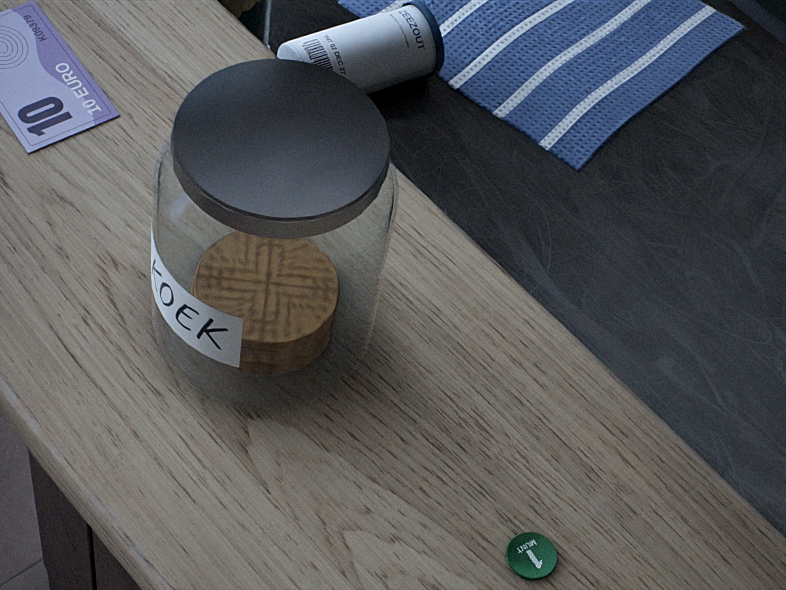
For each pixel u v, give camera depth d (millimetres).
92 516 815
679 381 1169
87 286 886
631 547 832
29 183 927
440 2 1391
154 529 798
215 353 810
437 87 1324
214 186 735
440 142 1285
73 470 813
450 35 1366
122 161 948
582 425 877
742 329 1210
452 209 1242
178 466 823
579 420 879
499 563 815
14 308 870
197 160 743
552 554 821
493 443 861
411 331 900
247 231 739
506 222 1242
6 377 841
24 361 849
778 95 1385
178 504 809
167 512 805
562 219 1252
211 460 828
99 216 919
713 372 1179
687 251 1251
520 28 1385
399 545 814
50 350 856
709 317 1212
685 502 855
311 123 769
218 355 810
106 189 933
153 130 967
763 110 1369
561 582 813
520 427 870
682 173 1305
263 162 748
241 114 766
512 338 908
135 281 894
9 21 1008
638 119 1337
